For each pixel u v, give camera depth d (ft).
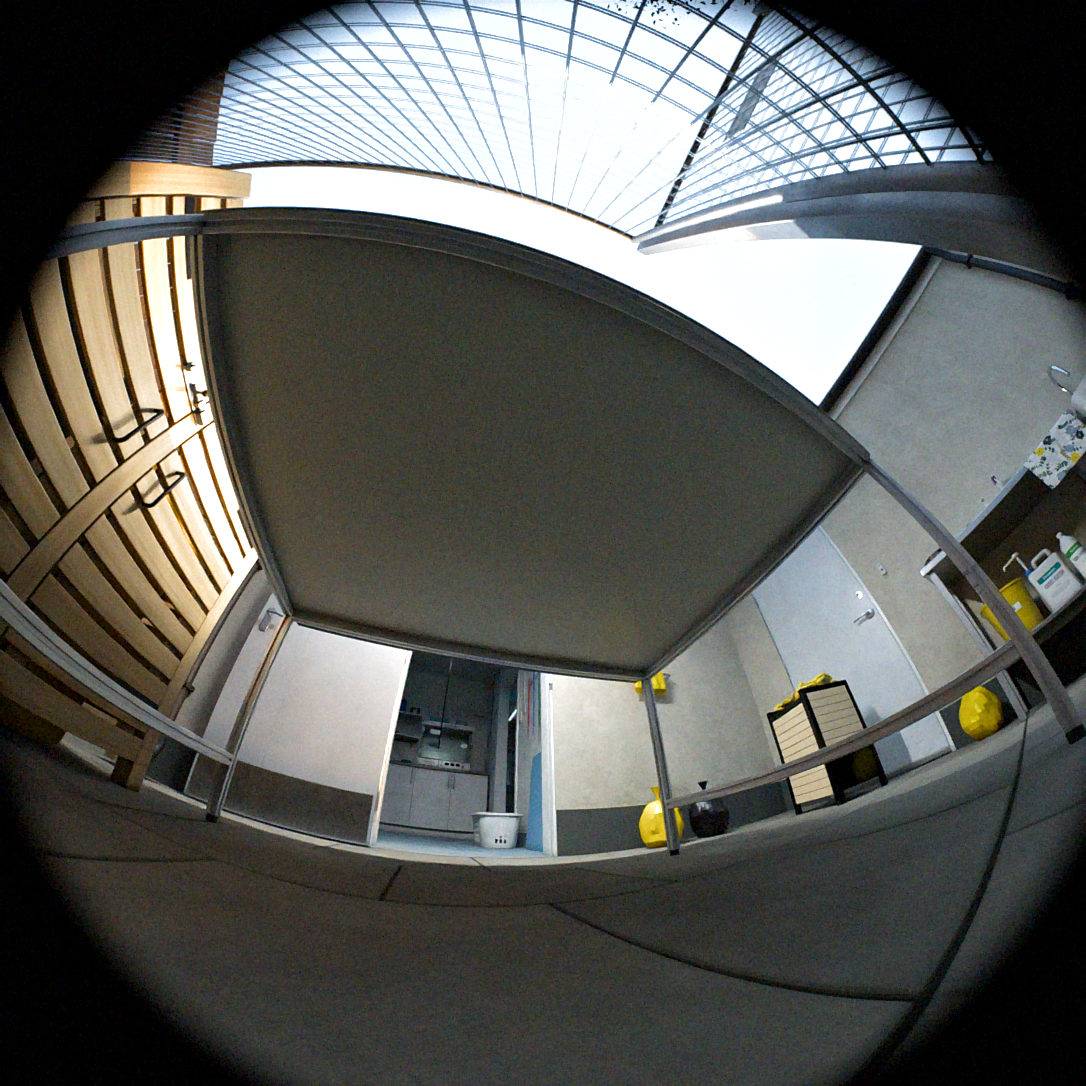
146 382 1.283
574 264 1.420
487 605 3.589
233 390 1.661
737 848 2.643
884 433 5.761
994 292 2.476
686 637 4.189
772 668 8.167
